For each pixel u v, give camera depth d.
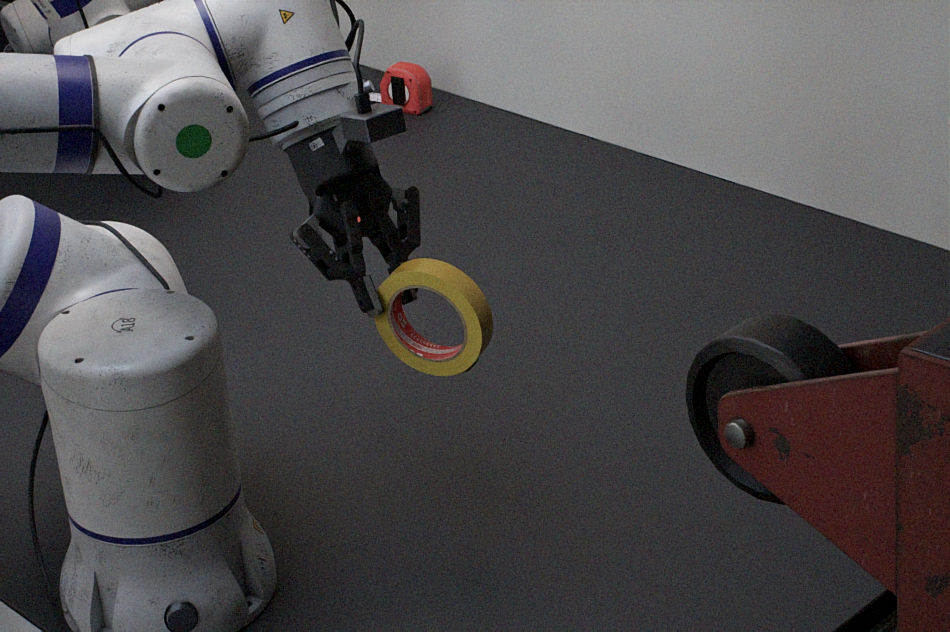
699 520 1.860
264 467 1.994
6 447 2.063
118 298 1.725
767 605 1.735
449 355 1.779
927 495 0.858
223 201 2.595
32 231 1.759
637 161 2.627
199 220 2.546
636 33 2.572
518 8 2.719
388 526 1.884
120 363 1.619
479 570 1.810
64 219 1.807
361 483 1.956
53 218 1.792
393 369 2.160
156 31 1.695
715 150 2.548
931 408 0.837
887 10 2.266
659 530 1.849
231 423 1.726
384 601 1.776
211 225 2.530
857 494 0.889
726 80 2.488
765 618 1.719
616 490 1.915
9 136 1.556
